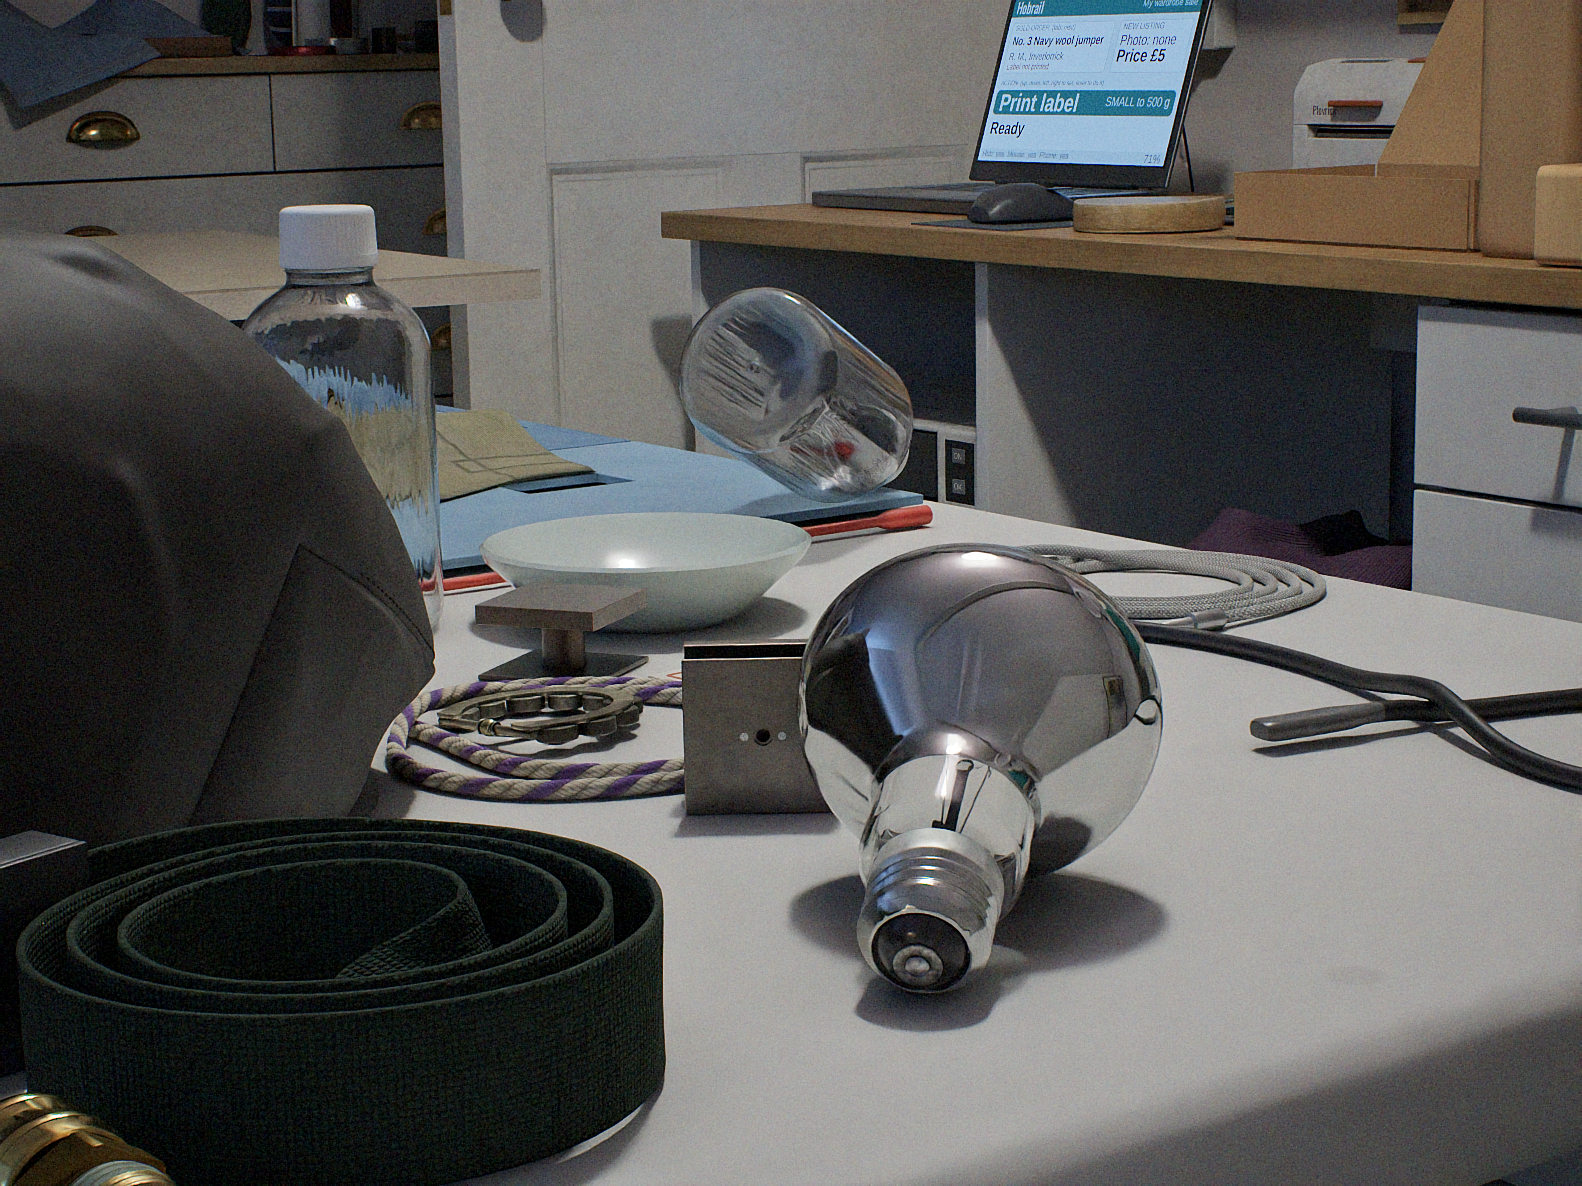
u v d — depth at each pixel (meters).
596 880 0.518
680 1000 0.549
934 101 3.365
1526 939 0.576
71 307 0.575
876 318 3.180
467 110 3.004
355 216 0.872
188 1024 0.449
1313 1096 0.512
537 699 0.785
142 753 0.566
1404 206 2.279
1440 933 0.581
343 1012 0.448
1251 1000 0.543
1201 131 3.239
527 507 1.102
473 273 2.362
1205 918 0.594
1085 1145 0.483
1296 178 2.365
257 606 0.591
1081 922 0.593
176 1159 0.454
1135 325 2.762
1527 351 2.115
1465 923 0.587
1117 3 3.029
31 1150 0.420
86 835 0.558
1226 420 2.852
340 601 0.619
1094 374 2.740
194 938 0.522
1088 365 2.734
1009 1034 0.527
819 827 0.669
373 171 4.061
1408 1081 0.525
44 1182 0.413
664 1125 0.486
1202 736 0.749
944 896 0.538
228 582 0.582
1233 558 0.982
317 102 3.995
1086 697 0.584
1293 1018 0.533
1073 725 0.582
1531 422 2.067
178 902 0.517
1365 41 3.022
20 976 0.479
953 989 0.547
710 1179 0.462
